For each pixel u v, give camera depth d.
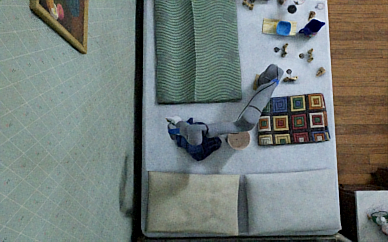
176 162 2.045
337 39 2.817
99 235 1.351
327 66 2.136
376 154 2.704
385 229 1.926
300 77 2.128
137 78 2.295
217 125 1.494
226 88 2.081
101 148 1.390
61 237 0.966
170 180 1.915
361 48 2.811
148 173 1.969
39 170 0.832
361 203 2.003
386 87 2.774
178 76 2.080
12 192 0.708
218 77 2.091
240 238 2.071
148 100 2.086
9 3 0.702
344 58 2.797
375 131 2.727
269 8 2.178
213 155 2.053
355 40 2.819
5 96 0.684
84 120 1.177
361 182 2.674
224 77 2.091
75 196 1.082
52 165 0.909
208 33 2.124
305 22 2.170
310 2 2.187
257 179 1.944
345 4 2.856
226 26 2.131
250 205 1.941
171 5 2.128
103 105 1.426
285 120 2.067
